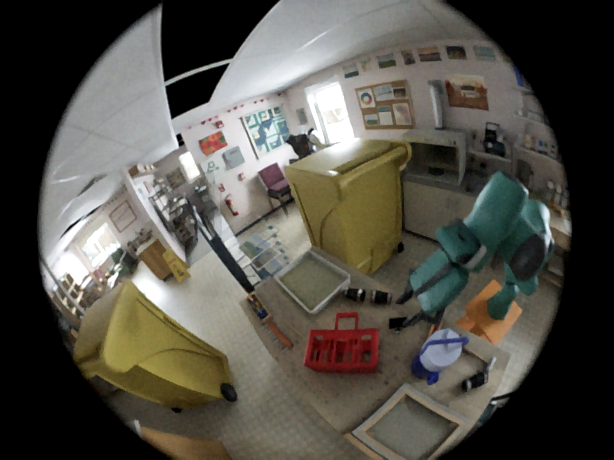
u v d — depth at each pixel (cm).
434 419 30.2
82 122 35.7
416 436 27.2
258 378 130.1
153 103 93.6
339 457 55.0
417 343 62.6
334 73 214.7
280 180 358.2
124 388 54.5
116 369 35.8
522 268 15.0
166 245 287.7
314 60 162.9
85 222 299.8
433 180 156.6
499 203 17.1
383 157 113.6
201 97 152.9
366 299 92.3
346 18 65.9
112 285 224.9
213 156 274.8
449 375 43.2
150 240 282.3
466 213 134.9
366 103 213.6
